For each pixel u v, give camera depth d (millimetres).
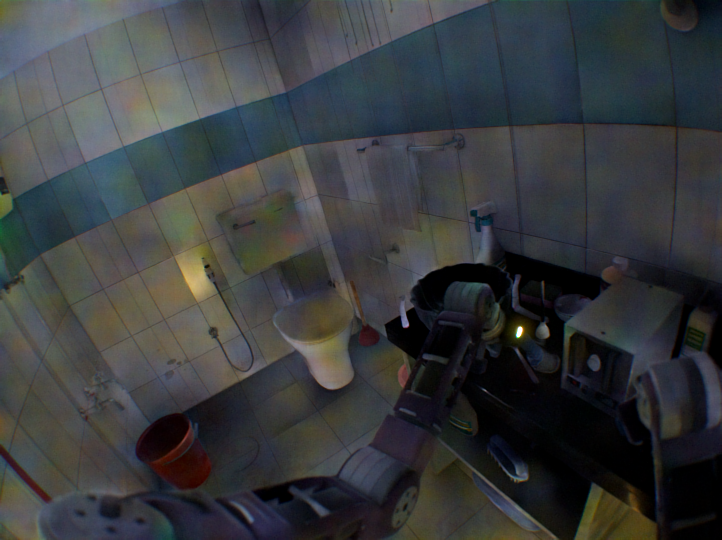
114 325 1758
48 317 1324
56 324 1377
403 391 500
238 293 2064
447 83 960
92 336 1711
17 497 600
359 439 1604
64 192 1476
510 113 839
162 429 1644
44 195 1429
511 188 947
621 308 571
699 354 250
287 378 2130
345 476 417
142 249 1738
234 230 1820
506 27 728
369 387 1887
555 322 836
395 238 1606
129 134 1558
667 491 229
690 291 631
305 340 1639
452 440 1145
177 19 1496
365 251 1936
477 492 1234
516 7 680
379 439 460
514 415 664
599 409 596
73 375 1325
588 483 873
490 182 1002
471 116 948
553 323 835
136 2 1374
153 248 1764
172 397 2024
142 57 1478
